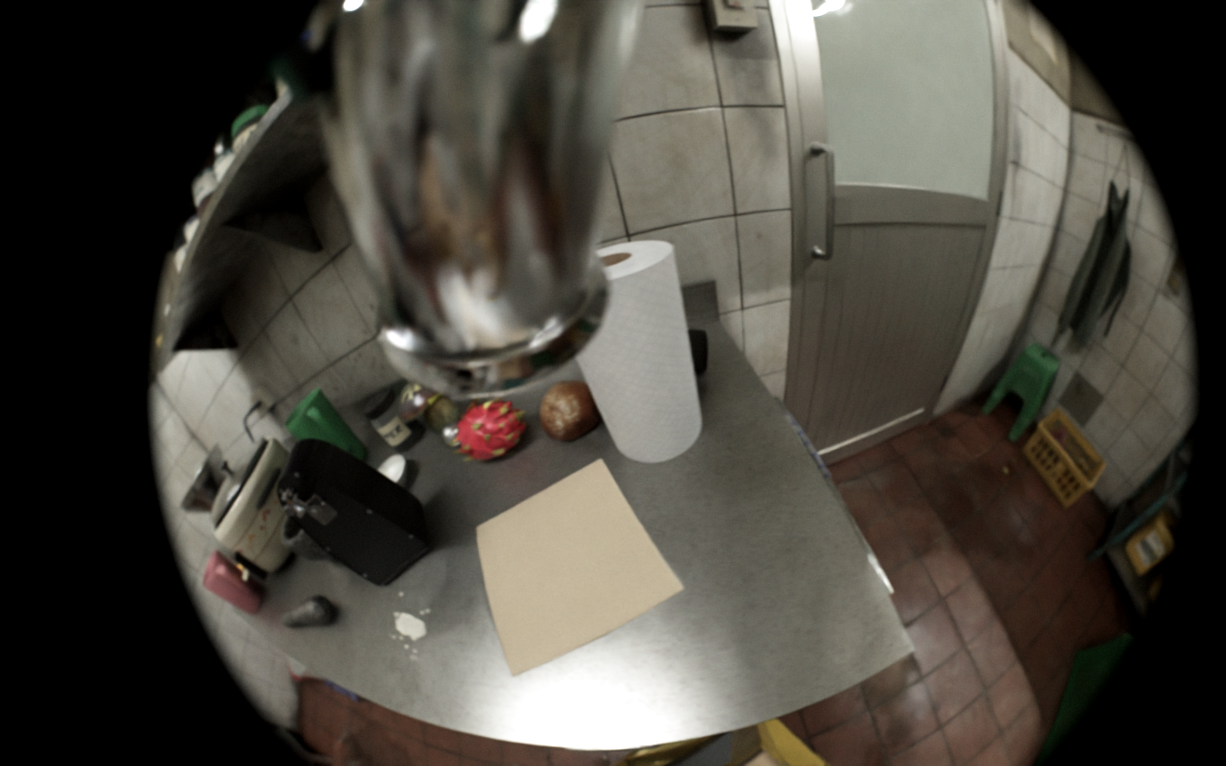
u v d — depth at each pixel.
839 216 0.522
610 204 0.445
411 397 0.406
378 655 0.177
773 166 0.443
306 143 0.126
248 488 0.191
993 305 0.788
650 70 0.310
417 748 0.371
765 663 0.185
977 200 0.507
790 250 0.556
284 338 0.358
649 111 0.356
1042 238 0.606
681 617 0.230
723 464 0.351
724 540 0.281
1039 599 0.436
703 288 0.551
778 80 0.337
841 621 0.196
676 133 0.387
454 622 0.229
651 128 0.375
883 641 0.170
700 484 0.336
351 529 0.210
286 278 0.293
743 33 0.275
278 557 0.222
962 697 0.363
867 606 0.198
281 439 0.498
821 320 0.701
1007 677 0.319
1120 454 0.395
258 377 0.362
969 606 0.575
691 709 0.165
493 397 0.544
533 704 0.169
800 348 0.729
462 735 0.476
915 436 1.155
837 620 0.198
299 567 0.250
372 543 0.234
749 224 0.510
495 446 0.384
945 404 1.139
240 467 0.192
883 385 0.930
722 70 0.322
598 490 0.350
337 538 0.196
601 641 0.219
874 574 0.218
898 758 0.308
